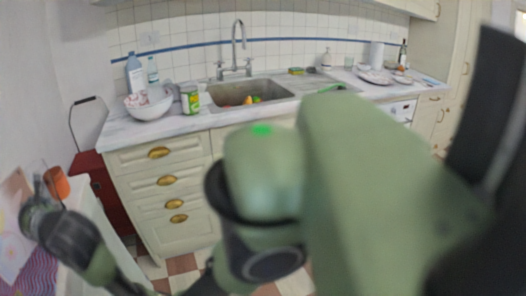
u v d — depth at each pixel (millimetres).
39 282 297
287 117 1092
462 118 154
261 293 1167
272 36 1439
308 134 232
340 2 1481
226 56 1391
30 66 672
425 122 1704
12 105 539
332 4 1469
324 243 151
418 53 1862
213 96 1317
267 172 214
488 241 51
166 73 1288
